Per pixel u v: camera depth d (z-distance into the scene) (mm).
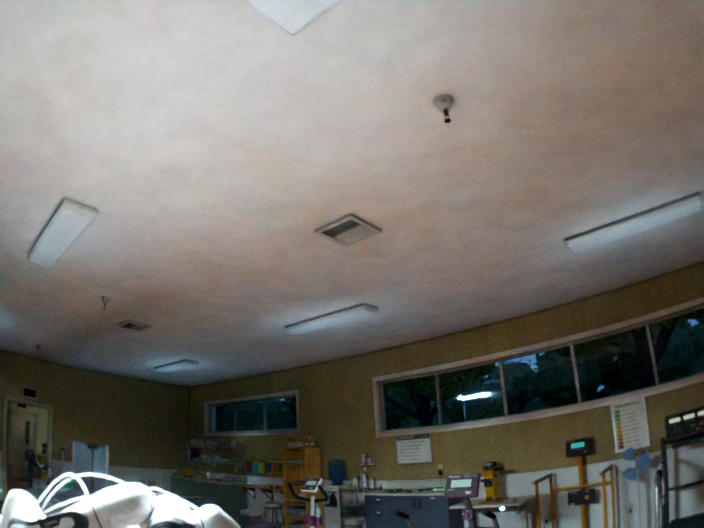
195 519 941
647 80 1872
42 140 2060
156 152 2301
